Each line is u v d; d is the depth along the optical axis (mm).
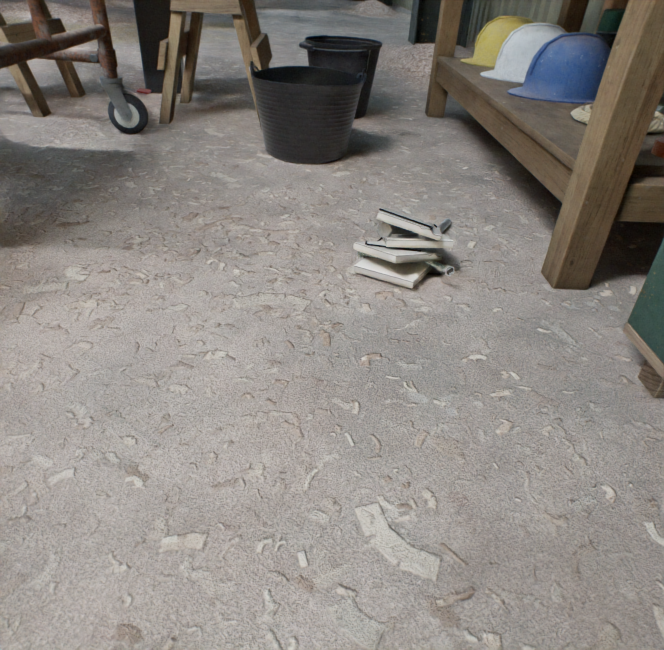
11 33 1785
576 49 1403
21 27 1847
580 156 958
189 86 2179
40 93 1913
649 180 966
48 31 1276
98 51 1643
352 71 2015
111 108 1736
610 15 1589
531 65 1485
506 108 1344
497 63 1742
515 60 1680
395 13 7206
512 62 1687
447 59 2049
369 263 1058
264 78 1682
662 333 753
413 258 1002
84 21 4363
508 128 1346
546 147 1107
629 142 891
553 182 1087
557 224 1037
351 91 1538
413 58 3322
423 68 3138
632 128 878
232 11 1721
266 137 1638
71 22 4304
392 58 3526
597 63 1412
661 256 761
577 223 970
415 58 3307
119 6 5782
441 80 2072
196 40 2087
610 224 973
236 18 1746
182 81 2169
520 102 1417
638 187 947
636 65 826
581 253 1005
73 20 4340
